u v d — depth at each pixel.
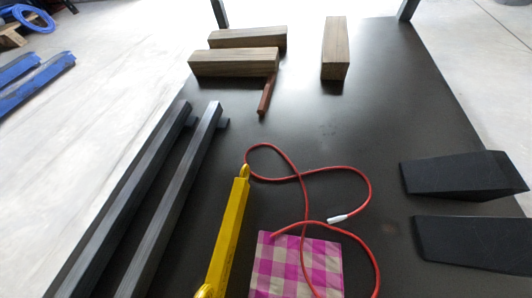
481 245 0.298
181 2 2.048
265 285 0.345
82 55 1.542
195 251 0.392
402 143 0.484
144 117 0.994
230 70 0.717
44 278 0.594
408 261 0.342
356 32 0.833
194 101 0.682
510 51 0.962
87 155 0.882
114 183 0.772
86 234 0.440
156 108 1.027
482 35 1.069
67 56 1.381
